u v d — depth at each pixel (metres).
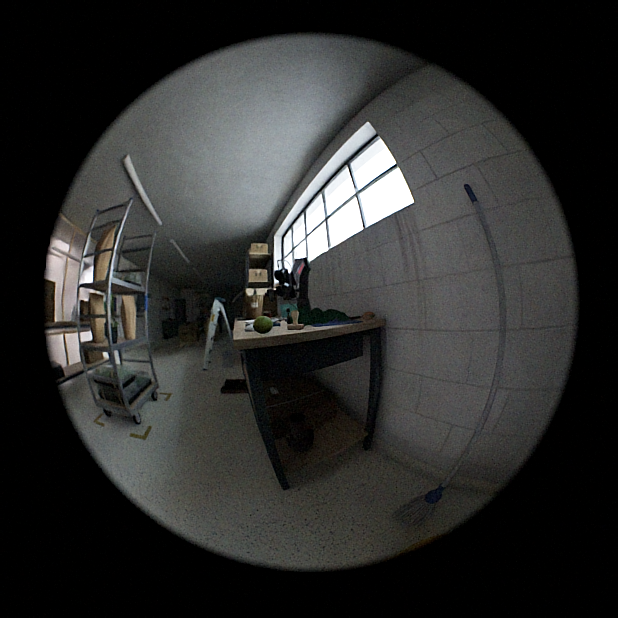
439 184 0.357
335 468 0.531
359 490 0.343
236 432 0.819
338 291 1.020
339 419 0.827
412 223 0.521
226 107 0.372
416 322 0.547
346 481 0.422
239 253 3.614
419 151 0.365
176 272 4.075
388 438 0.586
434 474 0.251
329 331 0.522
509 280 0.197
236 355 3.003
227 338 5.095
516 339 0.165
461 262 0.362
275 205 1.946
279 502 0.287
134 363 1.477
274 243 2.460
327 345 0.598
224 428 0.834
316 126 0.740
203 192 1.313
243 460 0.556
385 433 0.613
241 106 0.412
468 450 0.126
